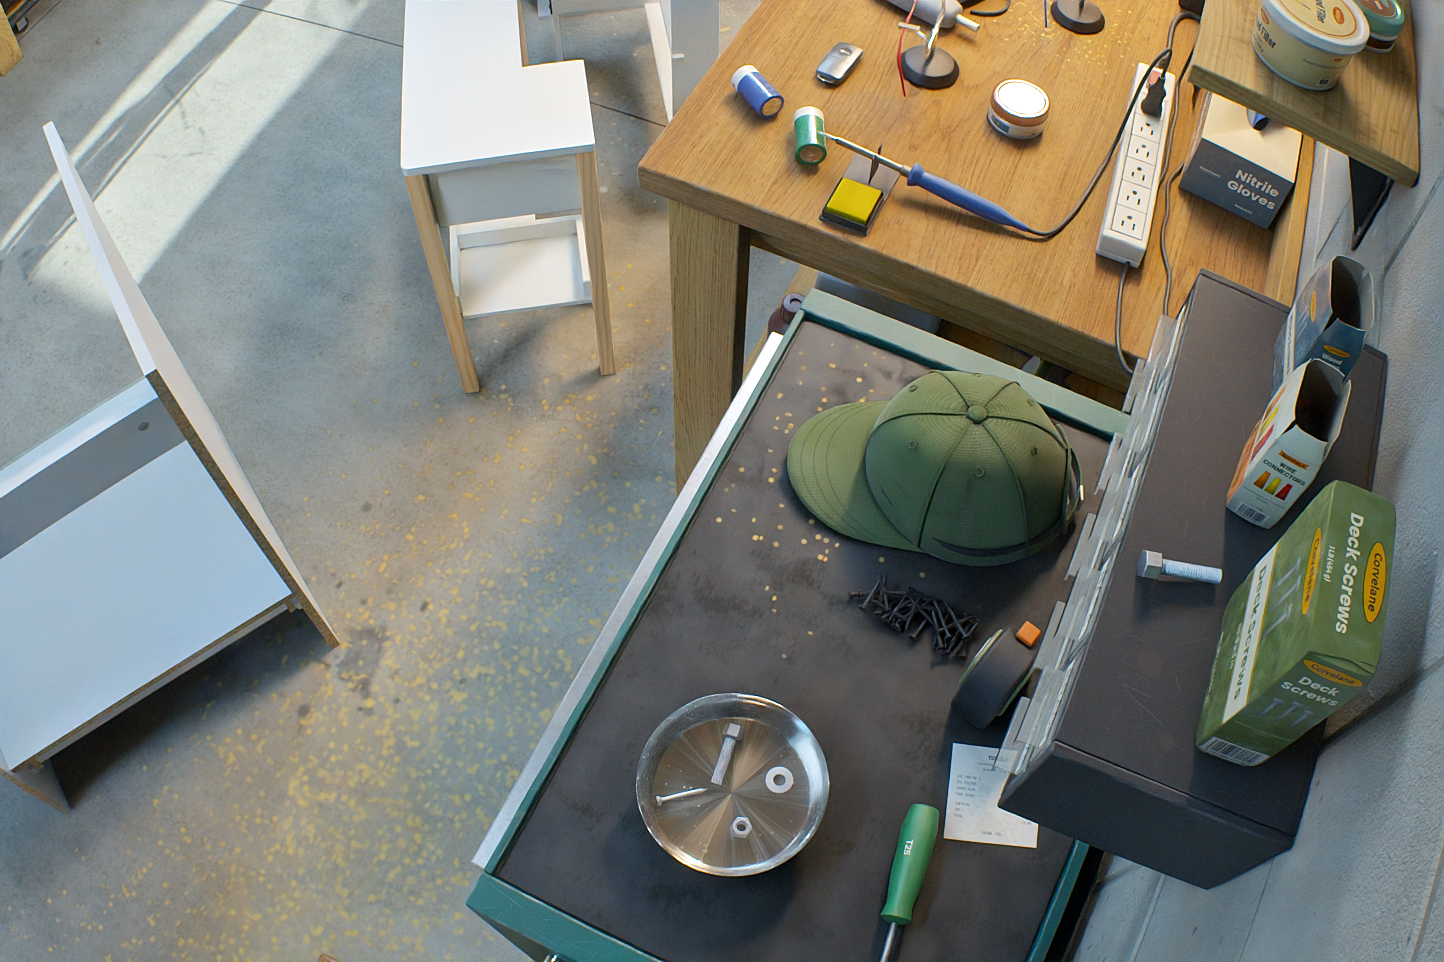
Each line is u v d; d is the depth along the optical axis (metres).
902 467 0.997
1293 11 0.731
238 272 2.340
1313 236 1.086
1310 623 0.462
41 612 1.709
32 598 1.721
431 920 1.698
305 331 2.259
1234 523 0.641
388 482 2.088
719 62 1.340
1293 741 0.521
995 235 1.205
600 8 2.426
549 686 1.897
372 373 2.207
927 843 0.887
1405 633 0.516
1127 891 0.832
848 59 1.323
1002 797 0.669
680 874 0.903
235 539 1.781
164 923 1.672
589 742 0.959
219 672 1.899
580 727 0.966
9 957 1.611
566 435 2.136
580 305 2.284
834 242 1.210
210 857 1.734
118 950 1.641
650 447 2.123
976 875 0.899
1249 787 0.562
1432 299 0.641
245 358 2.228
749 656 0.998
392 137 2.531
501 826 0.960
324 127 2.555
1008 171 1.253
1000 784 0.937
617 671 0.991
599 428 2.143
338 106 2.590
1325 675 0.460
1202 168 1.203
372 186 2.455
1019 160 1.263
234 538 1.782
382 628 1.946
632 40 2.688
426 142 1.690
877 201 1.212
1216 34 0.795
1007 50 1.361
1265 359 0.701
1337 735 0.561
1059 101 1.316
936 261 1.186
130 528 1.789
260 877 1.722
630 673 0.990
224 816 1.771
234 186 2.468
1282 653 0.485
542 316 2.272
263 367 2.217
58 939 1.639
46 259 2.380
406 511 2.058
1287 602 0.505
